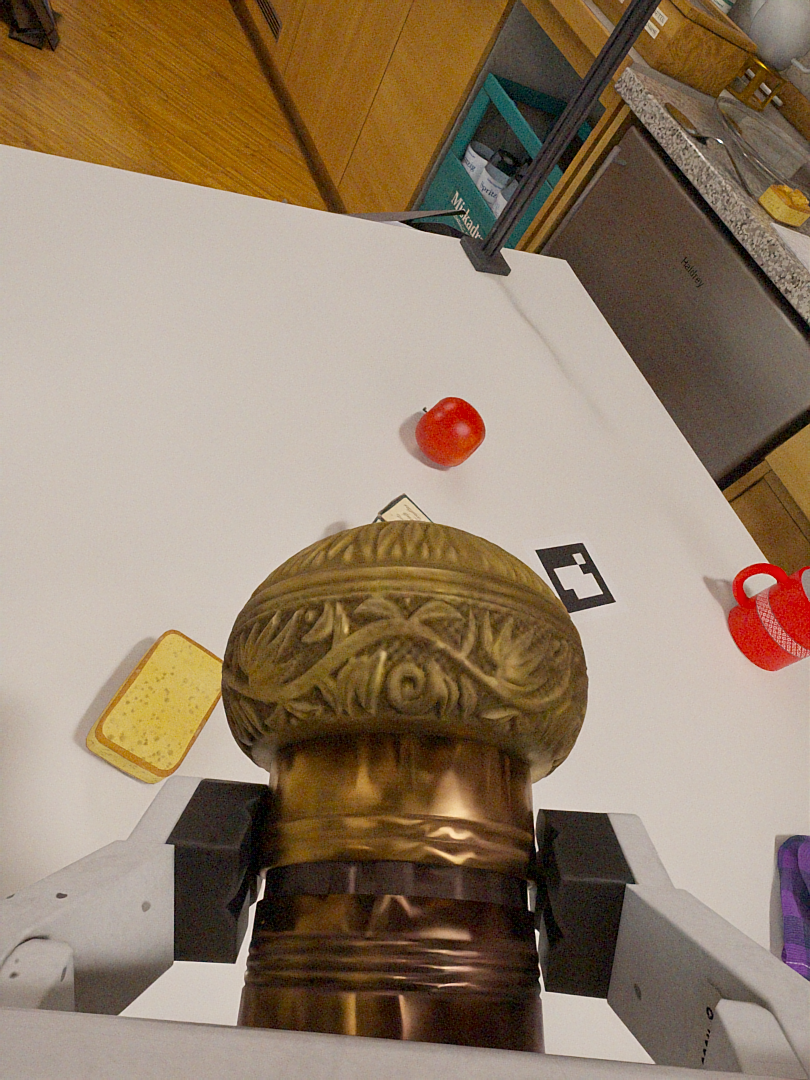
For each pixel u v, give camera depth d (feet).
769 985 0.234
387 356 2.435
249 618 0.334
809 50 4.557
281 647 0.308
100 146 6.063
